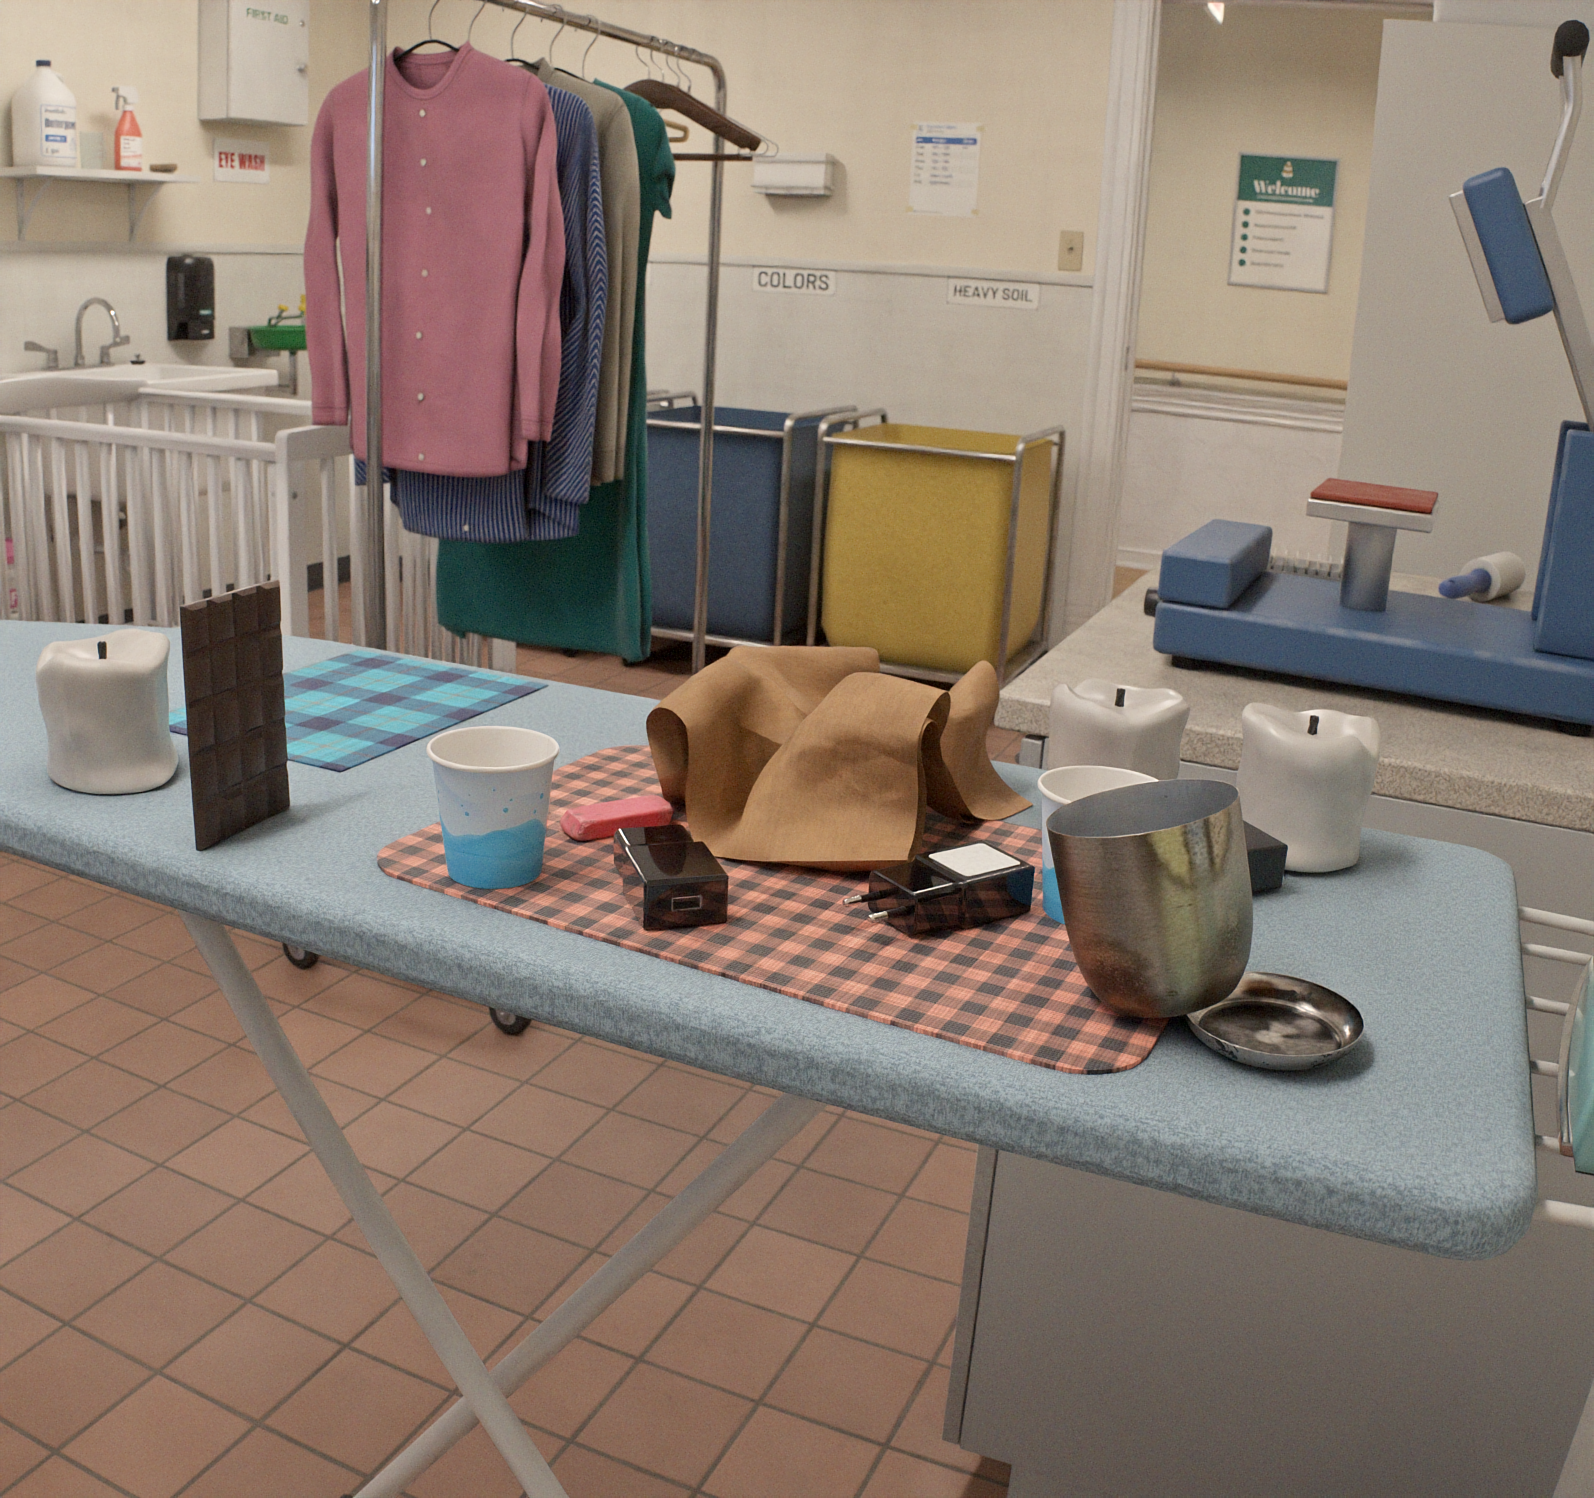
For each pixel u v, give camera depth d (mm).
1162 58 6053
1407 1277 1170
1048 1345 1330
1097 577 4482
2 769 791
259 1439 1472
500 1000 622
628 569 2574
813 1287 1793
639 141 2381
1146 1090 536
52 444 2922
